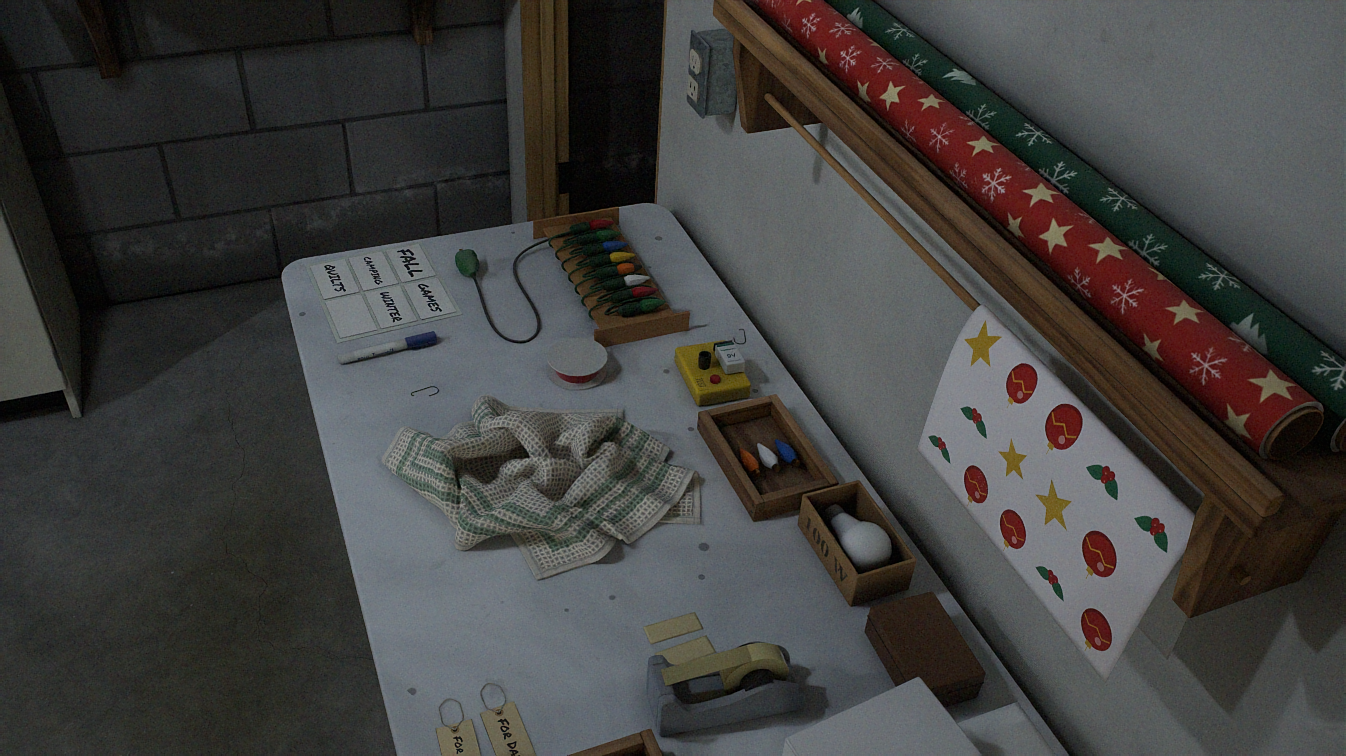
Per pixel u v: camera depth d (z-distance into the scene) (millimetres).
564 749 1095
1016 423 950
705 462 1410
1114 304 803
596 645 1190
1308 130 759
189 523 2257
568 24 2611
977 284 1143
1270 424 700
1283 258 798
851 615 1240
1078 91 954
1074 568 907
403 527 1300
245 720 1929
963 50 1088
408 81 2718
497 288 1666
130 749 1875
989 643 1258
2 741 1873
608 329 1556
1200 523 749
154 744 1885
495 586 1242
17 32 2334
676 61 1761
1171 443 739
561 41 2626
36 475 2332
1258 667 897
